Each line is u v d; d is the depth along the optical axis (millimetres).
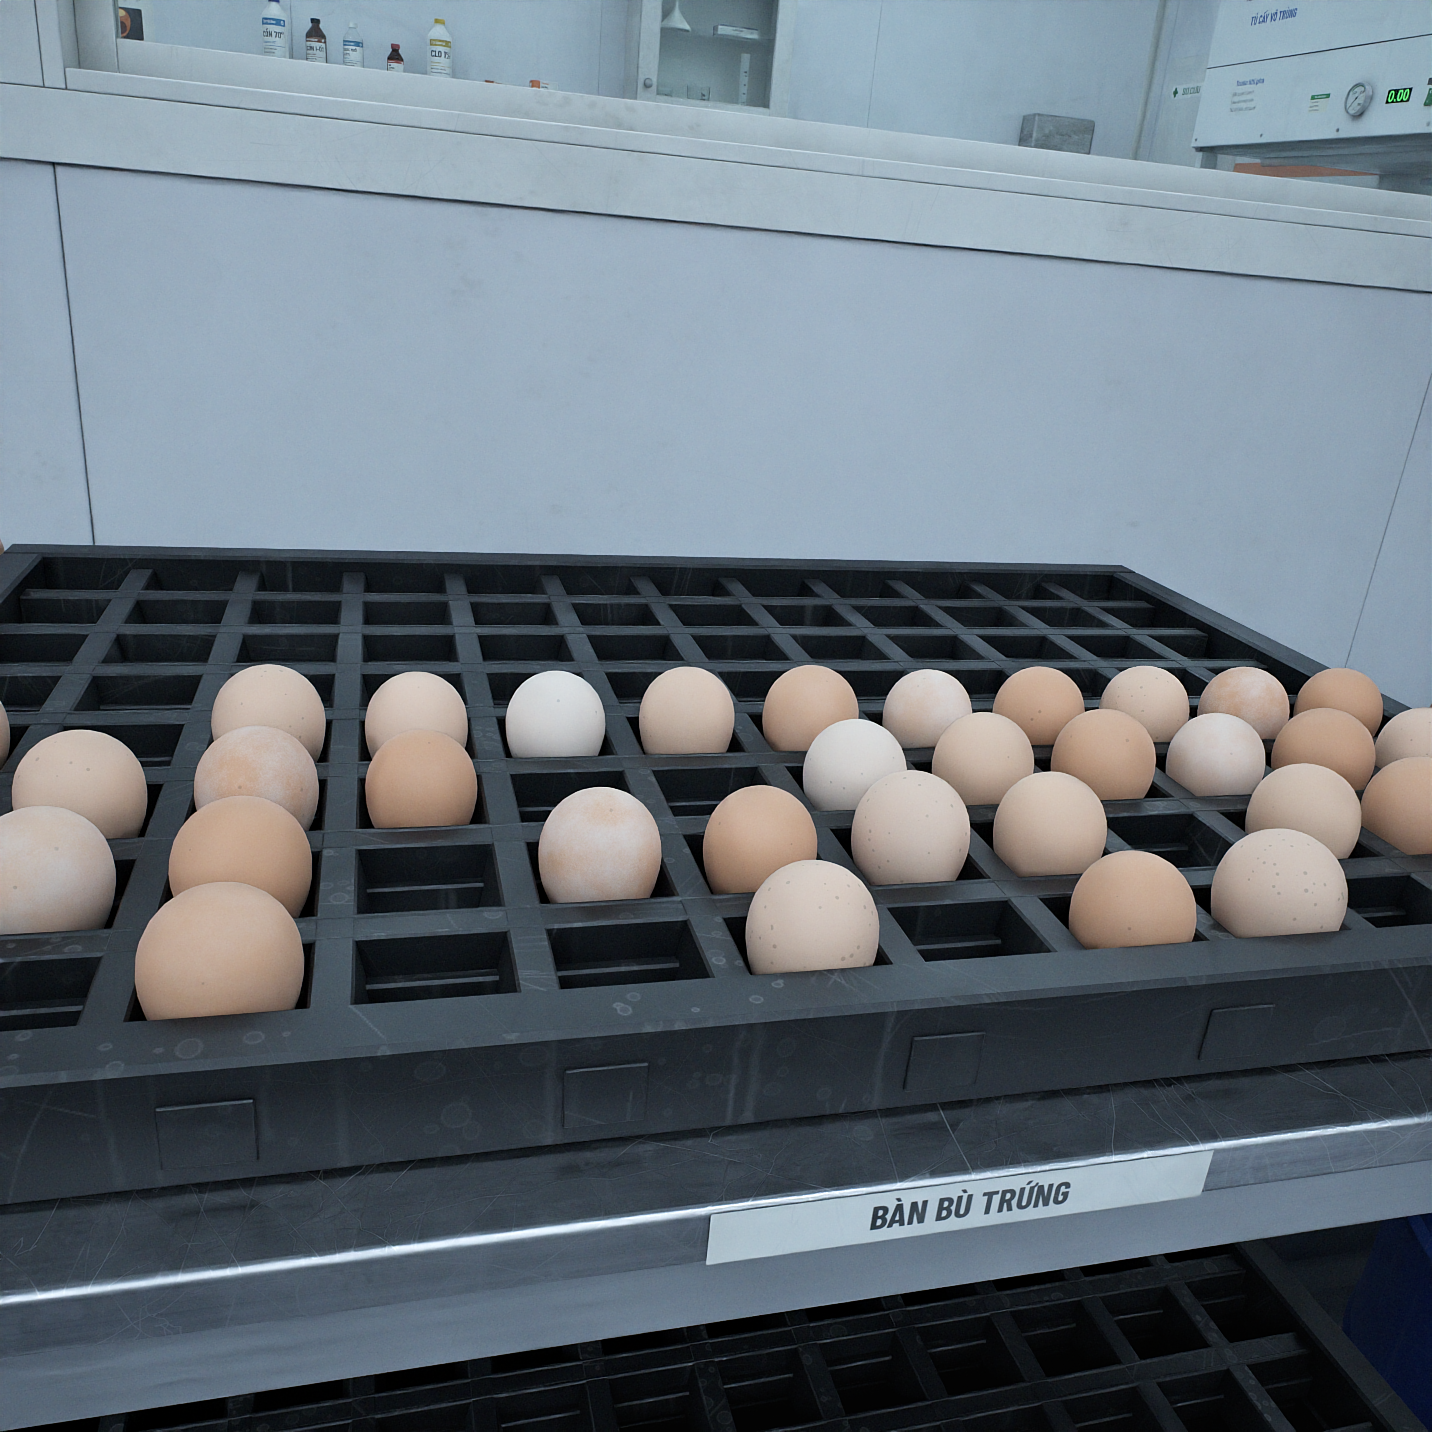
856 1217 347
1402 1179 414
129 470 809
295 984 348
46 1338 294
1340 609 1106
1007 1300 727
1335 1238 1461
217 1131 317
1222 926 438
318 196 776
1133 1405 679
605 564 795
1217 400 993
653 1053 345
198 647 631
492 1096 336
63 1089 303
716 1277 350
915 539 973
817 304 881
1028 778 479
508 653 674
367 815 489
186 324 784
